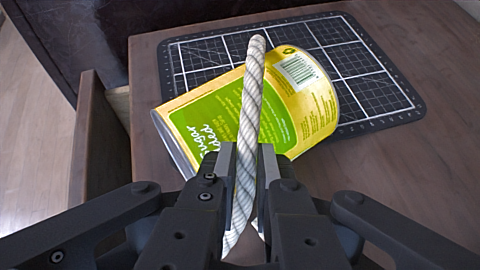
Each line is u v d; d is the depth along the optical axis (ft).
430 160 0.702
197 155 0.454
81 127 0.863
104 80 1.369
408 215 0.620
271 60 0.566
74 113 4.302
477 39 1.012
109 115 1.084
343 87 0.848
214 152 0.395
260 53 0.432
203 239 0.173
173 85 0.867
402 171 0.687
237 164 0.390
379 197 0.649
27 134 4.079
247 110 0.387
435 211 0.621
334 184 0.672
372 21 1.069
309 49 0.955
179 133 0.460
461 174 0.674
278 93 0.517
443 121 0.776
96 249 0.704
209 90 0.523
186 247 0.166
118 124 1.180
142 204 0.239
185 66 0.917
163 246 0.166
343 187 0.667
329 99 0.553
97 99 0.984
